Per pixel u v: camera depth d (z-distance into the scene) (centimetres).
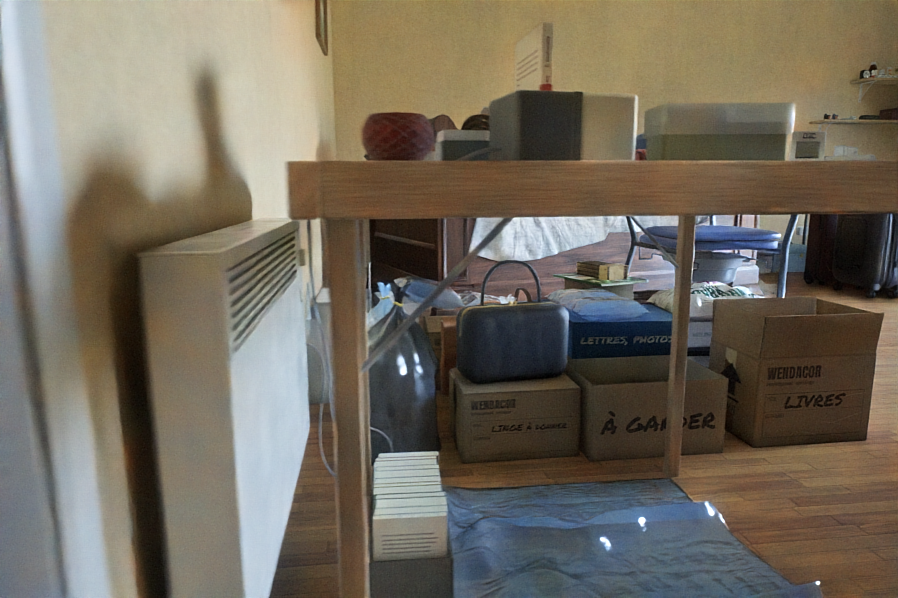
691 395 157.2
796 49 491.5
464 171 56.0
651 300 214.6
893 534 123.4
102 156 56.8
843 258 394.8
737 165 59.0
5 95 40.8
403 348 153.7
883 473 149.5
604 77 477.3
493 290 312.9
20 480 44.7
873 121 490.4
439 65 461.1
